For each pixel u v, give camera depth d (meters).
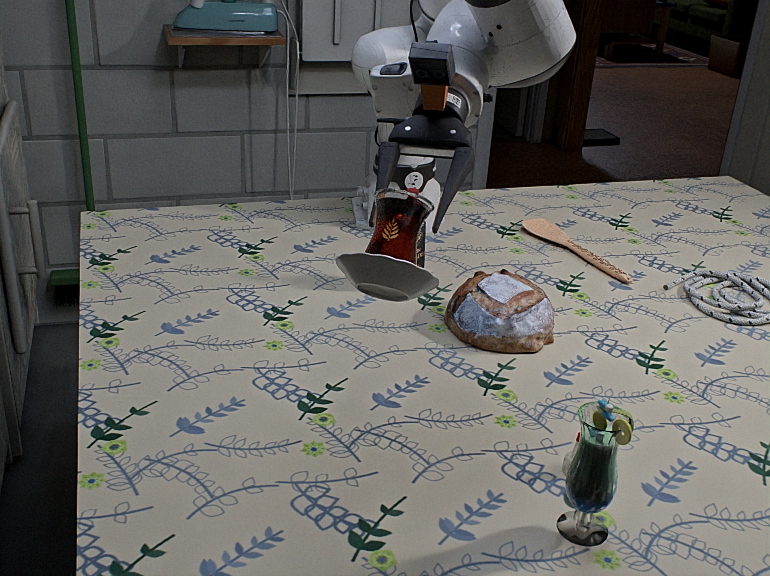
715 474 1.056
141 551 0.886
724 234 1.788
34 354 2.543
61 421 2.255
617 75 6.667
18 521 1.913
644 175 4.429
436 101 0.923
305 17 2.445
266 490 0.982
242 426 1.090
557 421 1.140
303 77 2.577
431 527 0.942
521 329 1.284
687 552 0.930
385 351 1.279
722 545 0.943
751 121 3.073
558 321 1.396
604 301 1.472
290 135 2.664
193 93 2.523
